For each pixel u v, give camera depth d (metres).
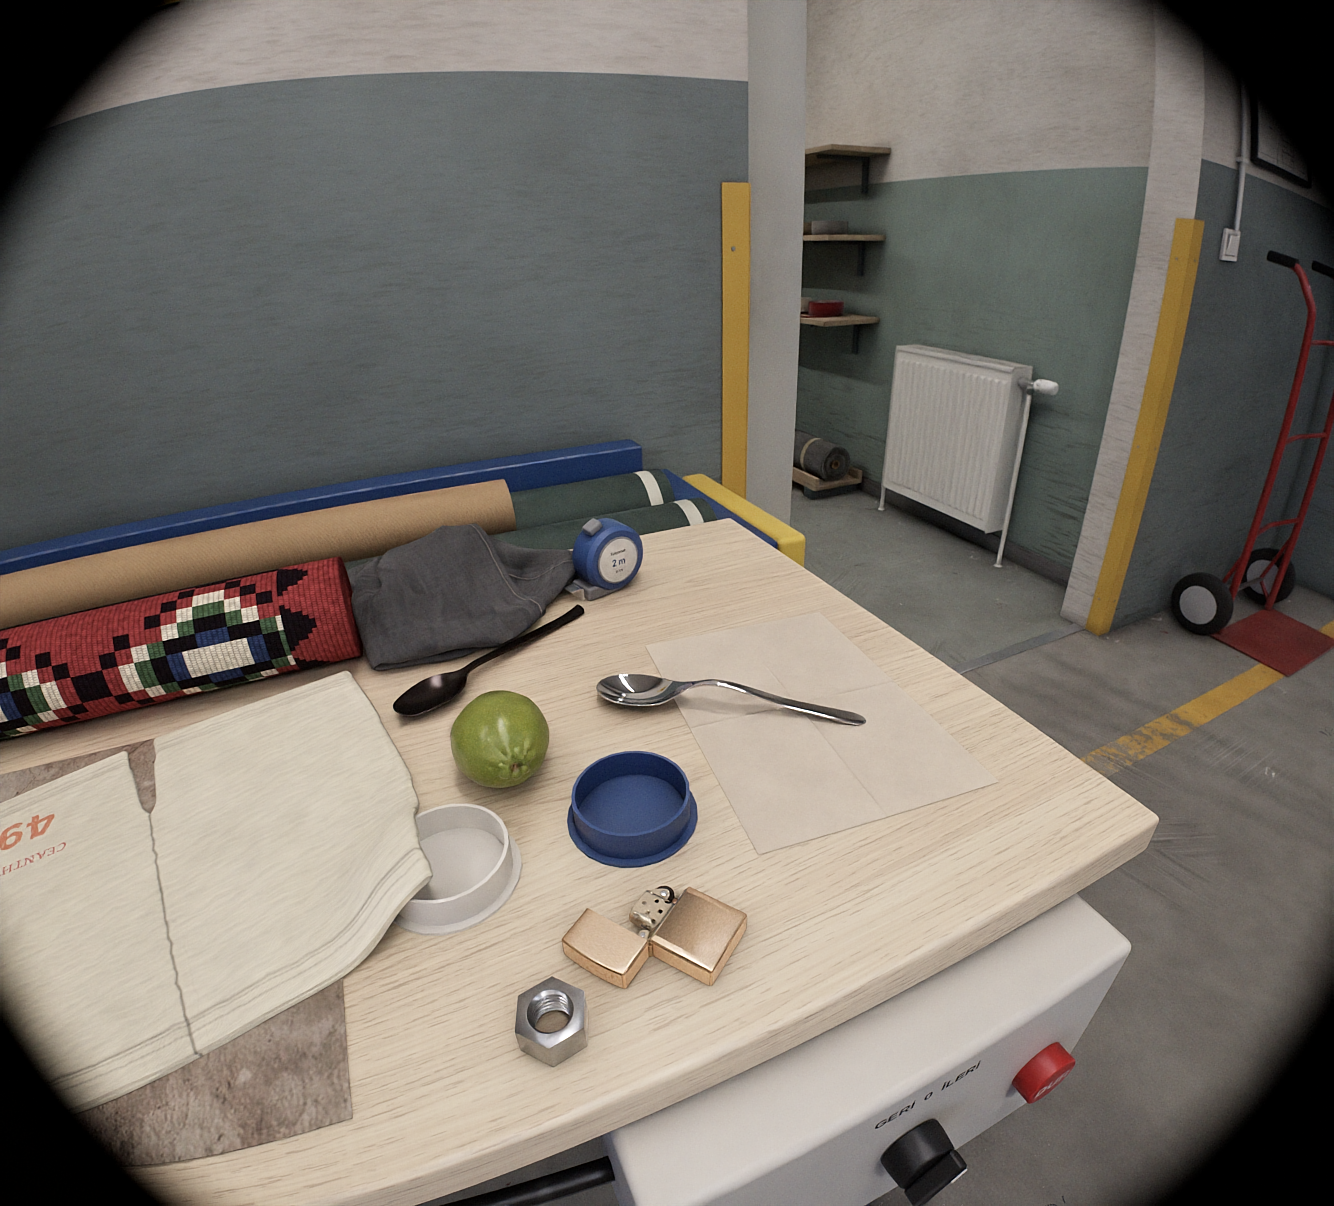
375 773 0.442
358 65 0.787
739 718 0.487
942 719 0.478
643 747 0.464
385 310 0.932
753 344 1.357
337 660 0.556
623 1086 0.270
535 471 1.029
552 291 1.011
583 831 0.384
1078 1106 0.894
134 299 0.797
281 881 0.360
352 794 0.424
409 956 0.327
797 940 0.330
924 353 2.552
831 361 3.312
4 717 0.448
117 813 0.406
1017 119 2.052
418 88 0.827
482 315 0.987
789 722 0.481
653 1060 0.280
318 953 0.322
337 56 0.773
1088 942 0.351
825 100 2.874
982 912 0.337
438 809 0.392
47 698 0.458
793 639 0.580
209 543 0.733
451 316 0.971
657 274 1.062
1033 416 2.318
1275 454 1.725
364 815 0.407
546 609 0.646
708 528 0.813
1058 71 1.860
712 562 0.727
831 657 0.553
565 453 1.057
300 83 0.770
